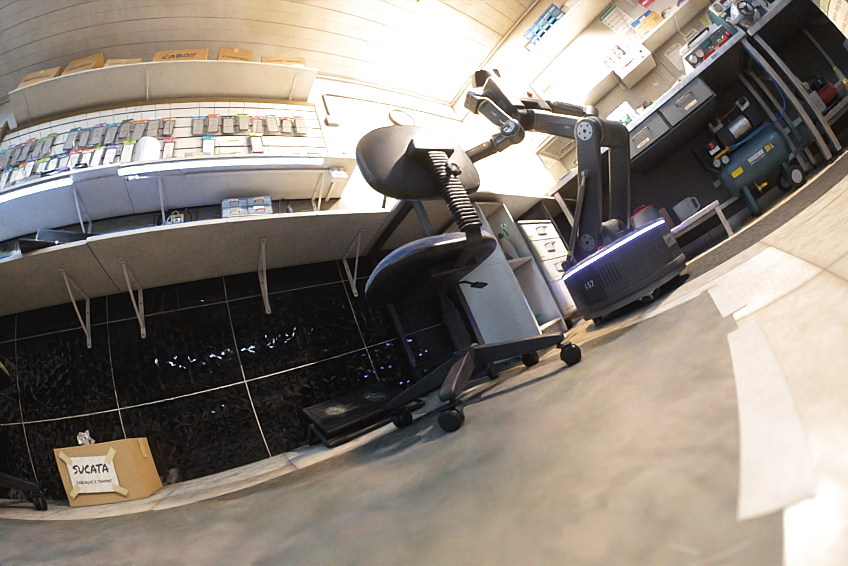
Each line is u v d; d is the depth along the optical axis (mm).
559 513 172
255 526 298
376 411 1008
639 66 1534
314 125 1932
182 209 1199
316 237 1281
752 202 1029
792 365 125
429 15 2066
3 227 401
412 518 253
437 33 2280
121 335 816
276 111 1799
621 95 1857
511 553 148
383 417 1216
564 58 2133
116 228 947
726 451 118
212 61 1325
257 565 186
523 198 1824
